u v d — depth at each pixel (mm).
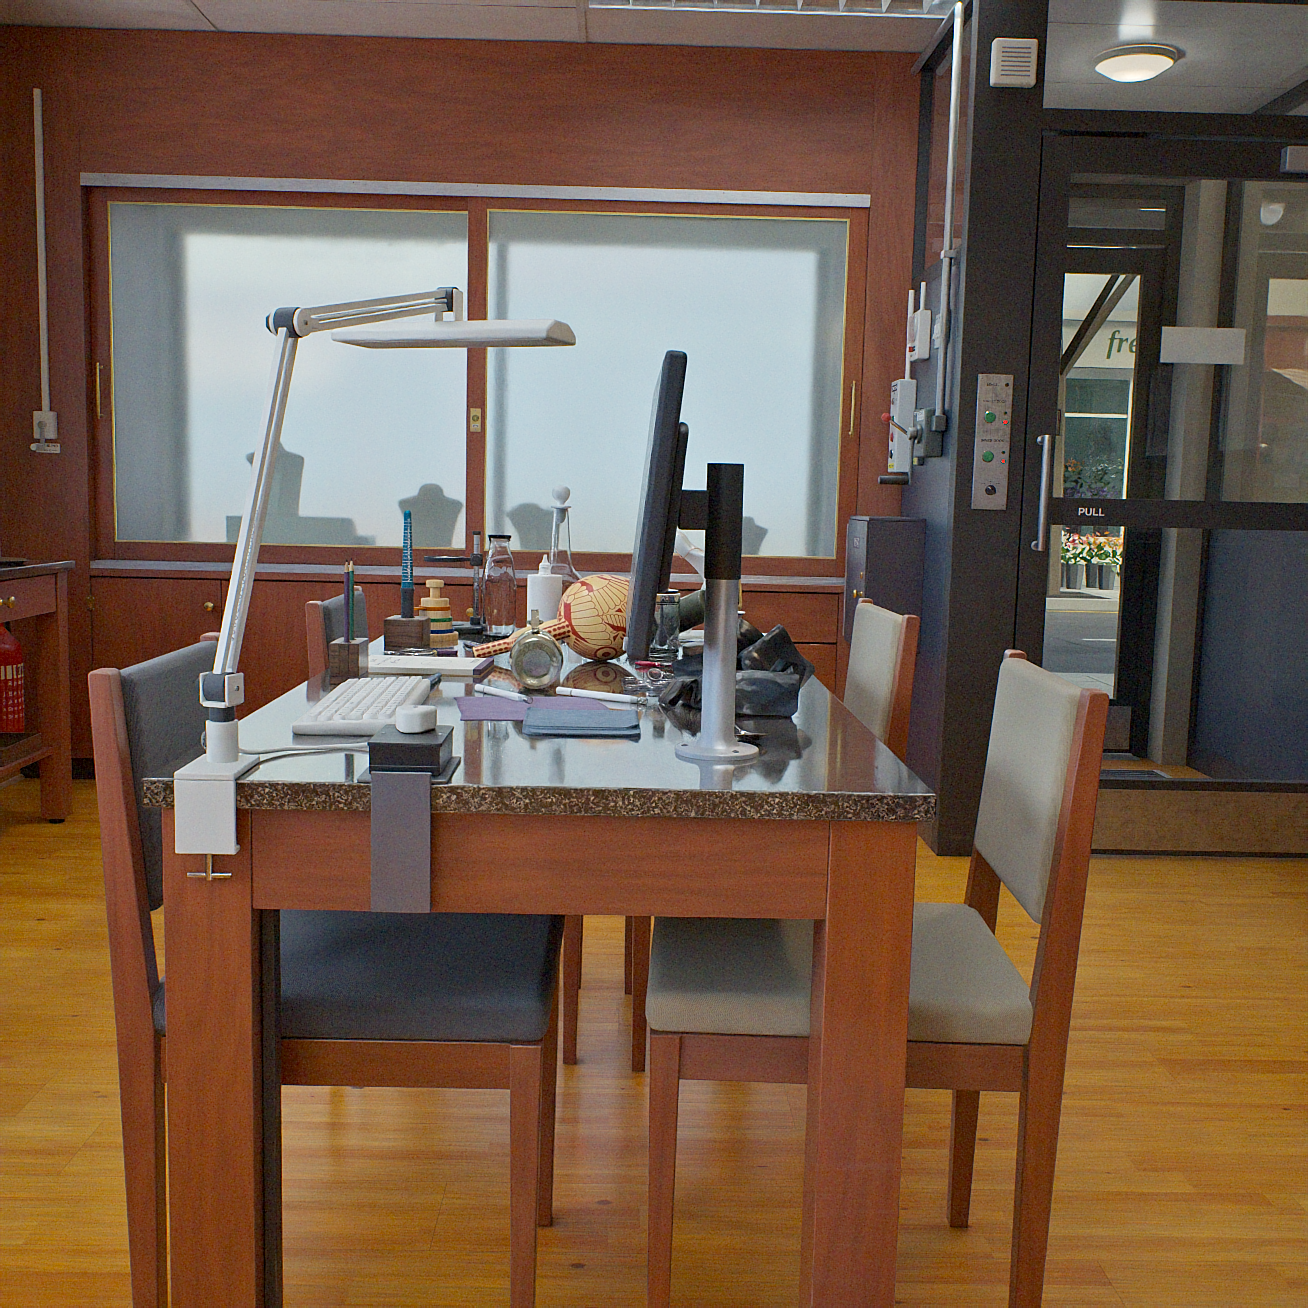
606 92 4527
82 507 4659
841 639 4753
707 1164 2169
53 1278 1818
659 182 4563
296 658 4730
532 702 1929
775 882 1421
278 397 1495
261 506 1463
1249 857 4149
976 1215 2034
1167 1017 2838
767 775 1468
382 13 4285
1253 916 3552
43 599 4024
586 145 4546
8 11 4351
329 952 1688
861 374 4654
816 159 4562
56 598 4116
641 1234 1960
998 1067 1574
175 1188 1448
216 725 1418
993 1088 1578
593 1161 2170
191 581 4694
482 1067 1549
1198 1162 2215
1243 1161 2222
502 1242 1931
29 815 4303
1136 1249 1952
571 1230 1966
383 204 4611
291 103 4516
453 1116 2314
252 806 1386
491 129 4535
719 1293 1820
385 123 4528
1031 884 1605
